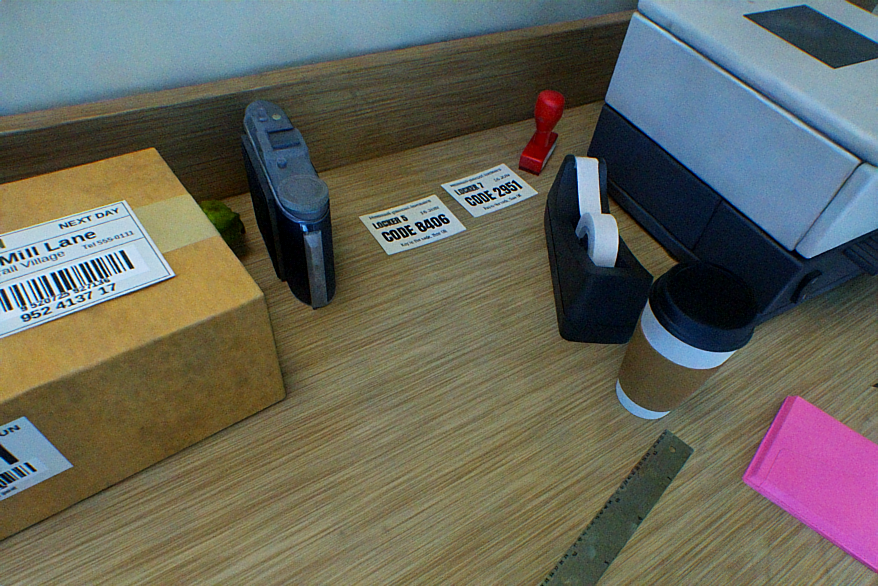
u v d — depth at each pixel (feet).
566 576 1.086
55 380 0.837
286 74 1.481
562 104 1.744
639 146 1.643
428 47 1.670
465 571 1.072
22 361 0.844
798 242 1.347
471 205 1.718
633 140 1.654
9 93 1.250
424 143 1.874
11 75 1.230
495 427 1.268
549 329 1.464
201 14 1.343
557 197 1.577
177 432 1.087
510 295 1.519
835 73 1.304
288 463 1.156
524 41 1.798
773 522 1.214
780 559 1.165
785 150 1.288
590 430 1.295
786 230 1.354
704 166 1.483
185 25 1.341
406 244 1.582
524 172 1.866
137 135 1.350
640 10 1.482
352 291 1.456
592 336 1.421
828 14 1.530
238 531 1.062
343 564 1.051
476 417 1.278
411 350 1.367
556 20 1.952
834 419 1.375
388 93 1.657
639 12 1.499
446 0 1.669
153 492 1.085
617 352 1.446
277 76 1.469
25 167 1.268
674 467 1.260
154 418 1.020
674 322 1.066
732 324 1.048
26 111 1.290
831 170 1.220
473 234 1.647
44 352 0.858
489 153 1.907
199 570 1.012
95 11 1.230
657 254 1.701
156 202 1.084
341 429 1.217
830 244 1.337
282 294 1.421
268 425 1.201
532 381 1.357
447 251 1.590
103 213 1.042
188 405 1.053
